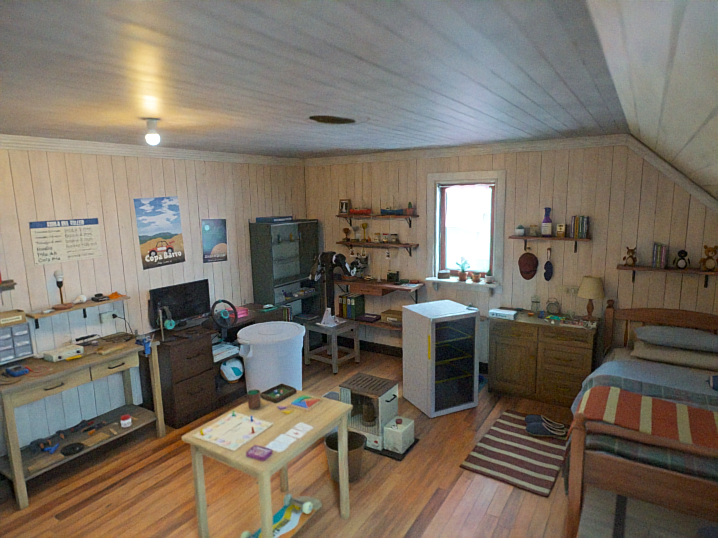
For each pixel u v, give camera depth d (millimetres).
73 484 2944
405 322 3910
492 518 2549
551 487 2787
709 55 786
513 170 4132
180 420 3627
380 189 4909
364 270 5180
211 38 1225
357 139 3571
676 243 3552
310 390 4278
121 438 3498
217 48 1309
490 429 3481
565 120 2840
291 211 5284
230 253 4547
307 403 2494
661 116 1772
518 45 1346
